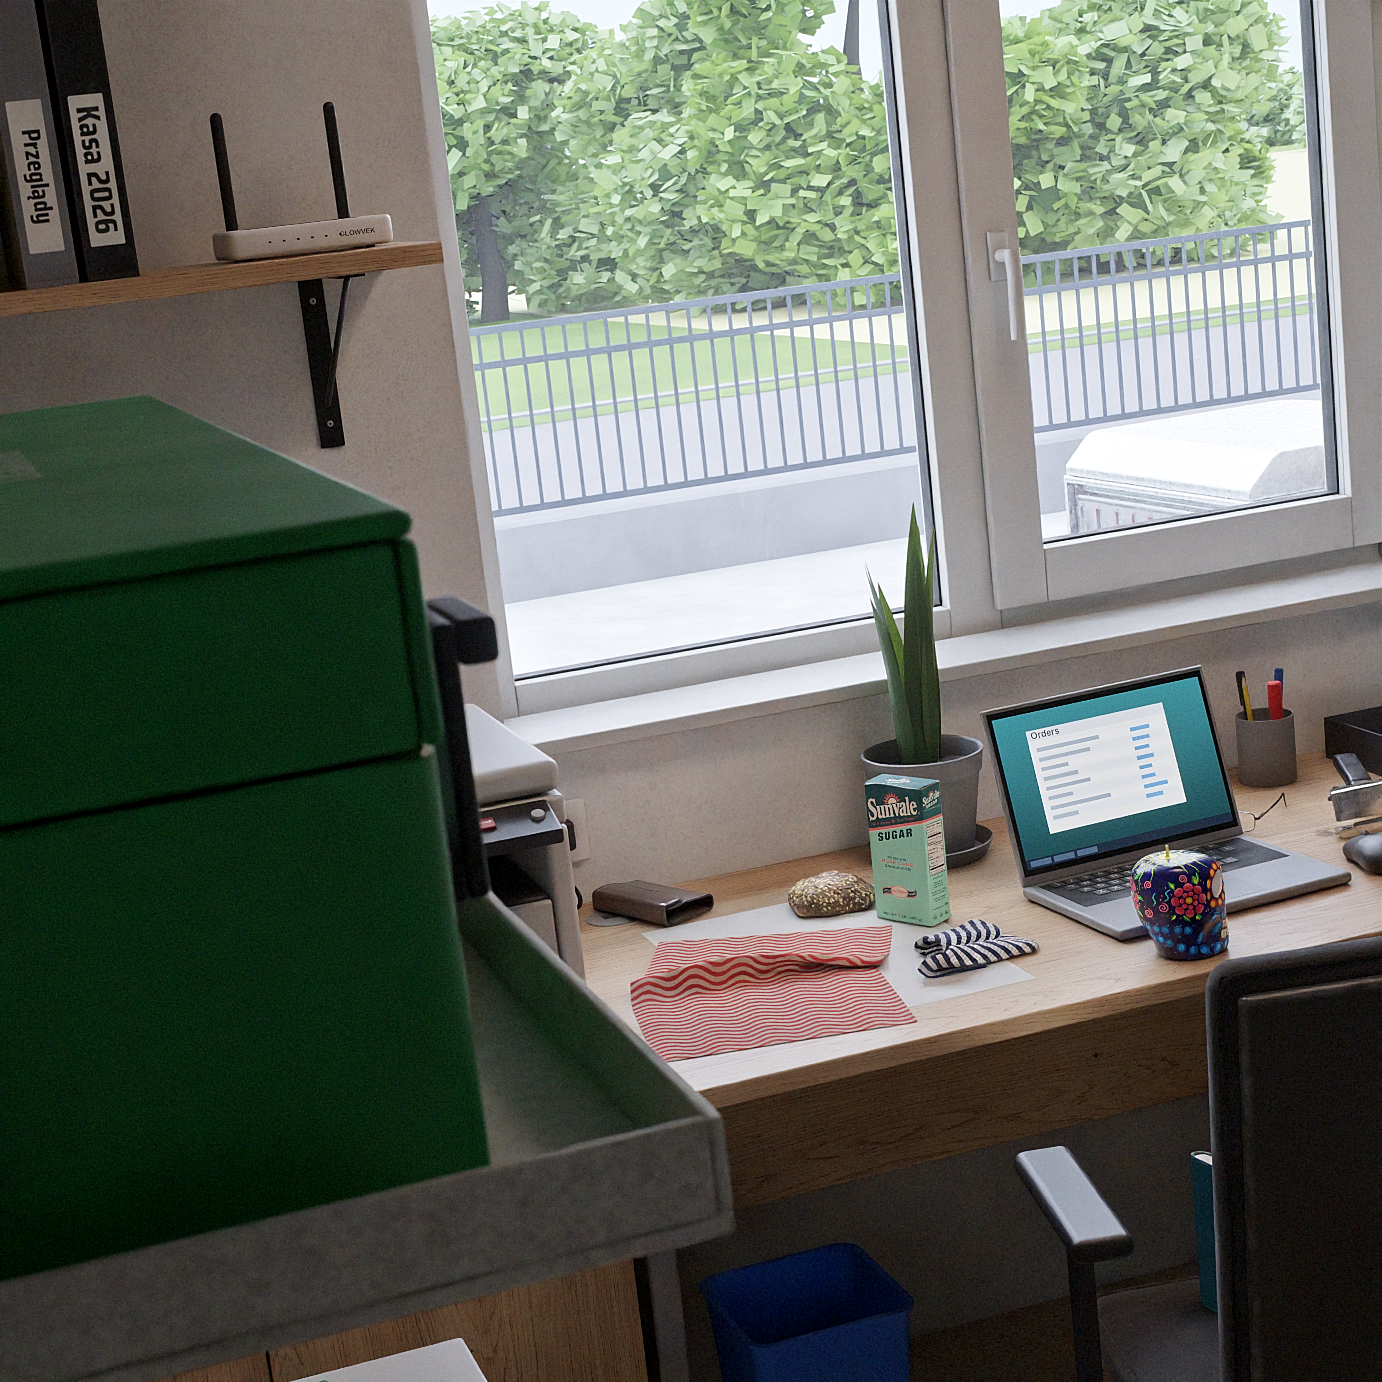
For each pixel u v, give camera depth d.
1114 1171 3.573
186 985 0.405
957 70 3.359
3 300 2.577
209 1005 0.407
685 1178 0.419
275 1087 0.413
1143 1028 3.357
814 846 3.327
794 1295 3.131
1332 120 3.564
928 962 2.777
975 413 3.475
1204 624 3.430
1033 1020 2.648
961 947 2.794
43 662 0.389
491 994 0.551
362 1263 0.402
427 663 0.410
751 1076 2.553
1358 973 2.044
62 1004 0.399
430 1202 0.404
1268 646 3.512
